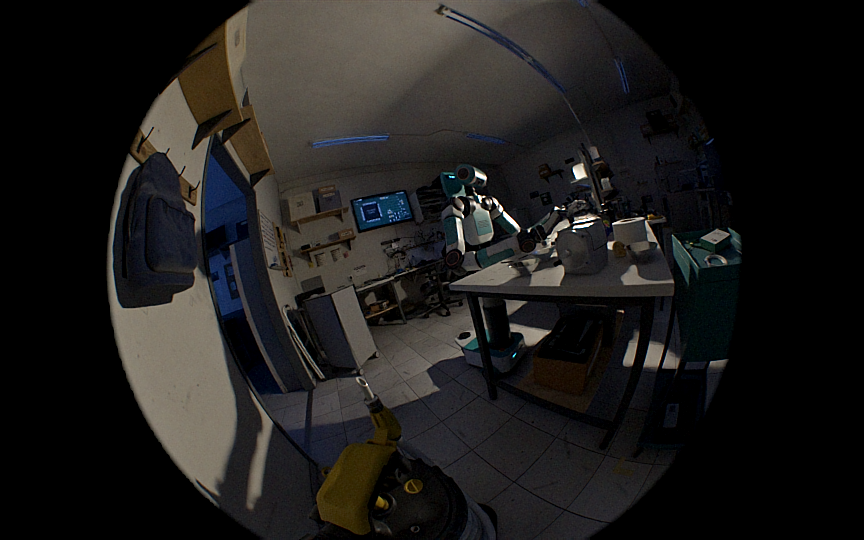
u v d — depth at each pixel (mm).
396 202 3580
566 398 593
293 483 322
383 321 3359
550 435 558
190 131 227
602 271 409
